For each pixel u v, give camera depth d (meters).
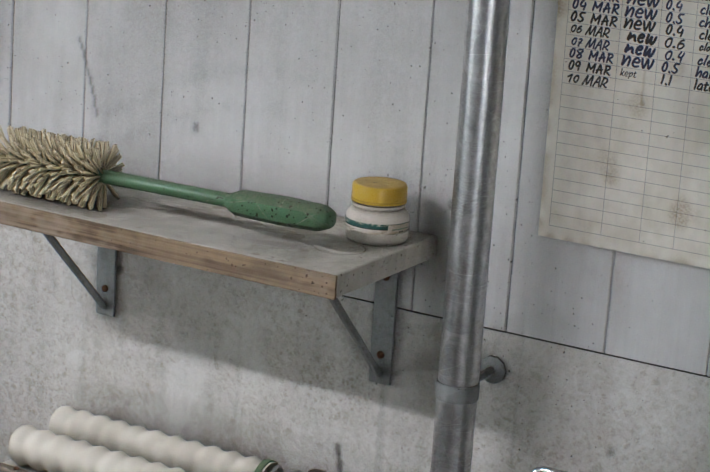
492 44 1.646
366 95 1.823
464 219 1.686
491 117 1.664
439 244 1.812
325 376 1.907
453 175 1.791
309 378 1.918
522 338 1.787
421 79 1.790
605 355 1.746
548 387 1.782
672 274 1.697
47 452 1.933
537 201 1.752
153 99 1.951
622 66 1.680
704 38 1.636
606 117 1.697
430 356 1.841
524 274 1.772
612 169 1.703
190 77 1.922
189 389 1.998
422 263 1.825
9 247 2.089
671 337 1.708
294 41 1.852
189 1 1.906
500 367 1.799
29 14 2.014
